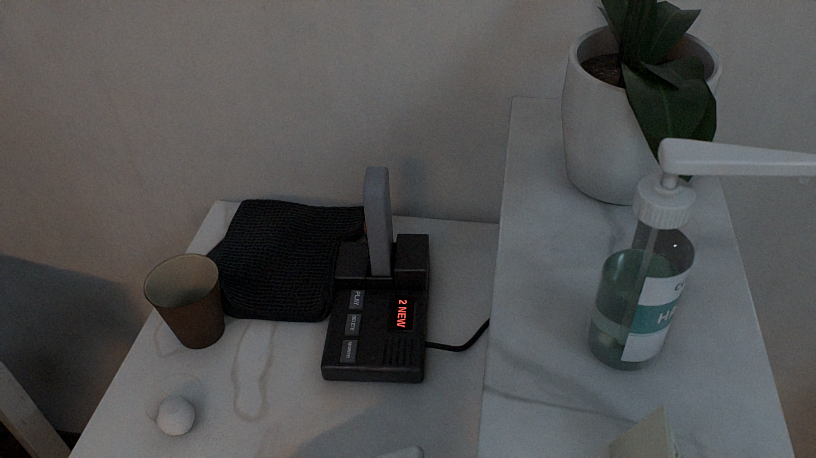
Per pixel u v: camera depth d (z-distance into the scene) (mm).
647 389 475
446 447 664
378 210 708
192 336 740
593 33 601
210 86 851
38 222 1096
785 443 441
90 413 1541
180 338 749
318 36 776
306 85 825
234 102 862
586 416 461
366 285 784
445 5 725
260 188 959
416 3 729
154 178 981
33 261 1172
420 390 713
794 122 751
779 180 806
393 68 789
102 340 1314
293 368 740
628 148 557
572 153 609
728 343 501
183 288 772
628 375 484
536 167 663
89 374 1416
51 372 1438
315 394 714
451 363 737
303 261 846
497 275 560
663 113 478
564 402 469
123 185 1002
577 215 610
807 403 1086
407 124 840
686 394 470
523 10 714
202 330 738
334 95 829
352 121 851
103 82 875
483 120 817
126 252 1111
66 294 1225
